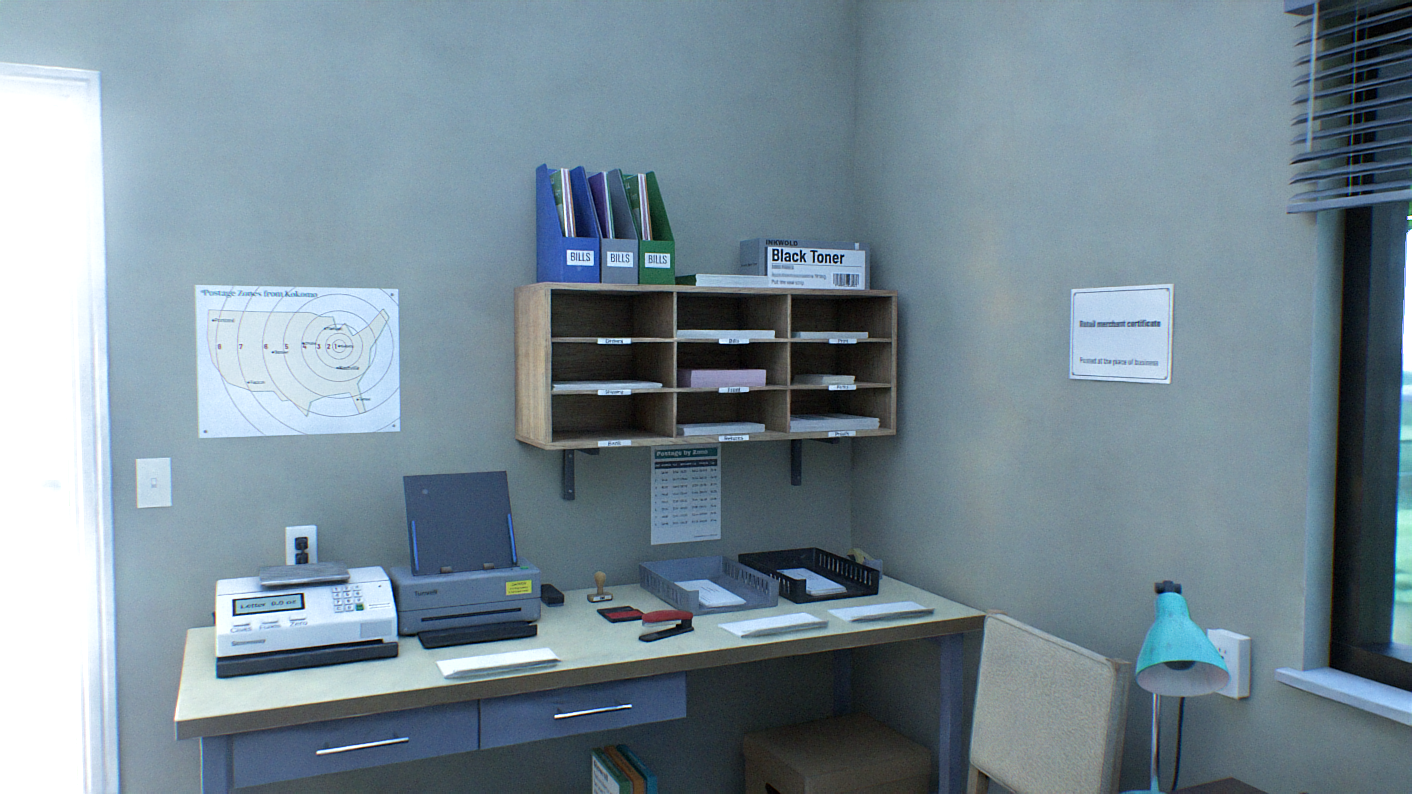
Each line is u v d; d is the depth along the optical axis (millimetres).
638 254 2639
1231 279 1998
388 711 2081
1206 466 2058
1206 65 2040
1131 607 2237
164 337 2458
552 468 2854
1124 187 2231
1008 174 2562
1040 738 2197
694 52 2960
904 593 2816
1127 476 2240
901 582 2941
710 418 3031
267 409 2554
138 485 2447
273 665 2140
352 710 2009
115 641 2435
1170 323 2124
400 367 2678
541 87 2789
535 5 2772
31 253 6810
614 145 2879
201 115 2466
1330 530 1895
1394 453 1879
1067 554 2406
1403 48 1833
